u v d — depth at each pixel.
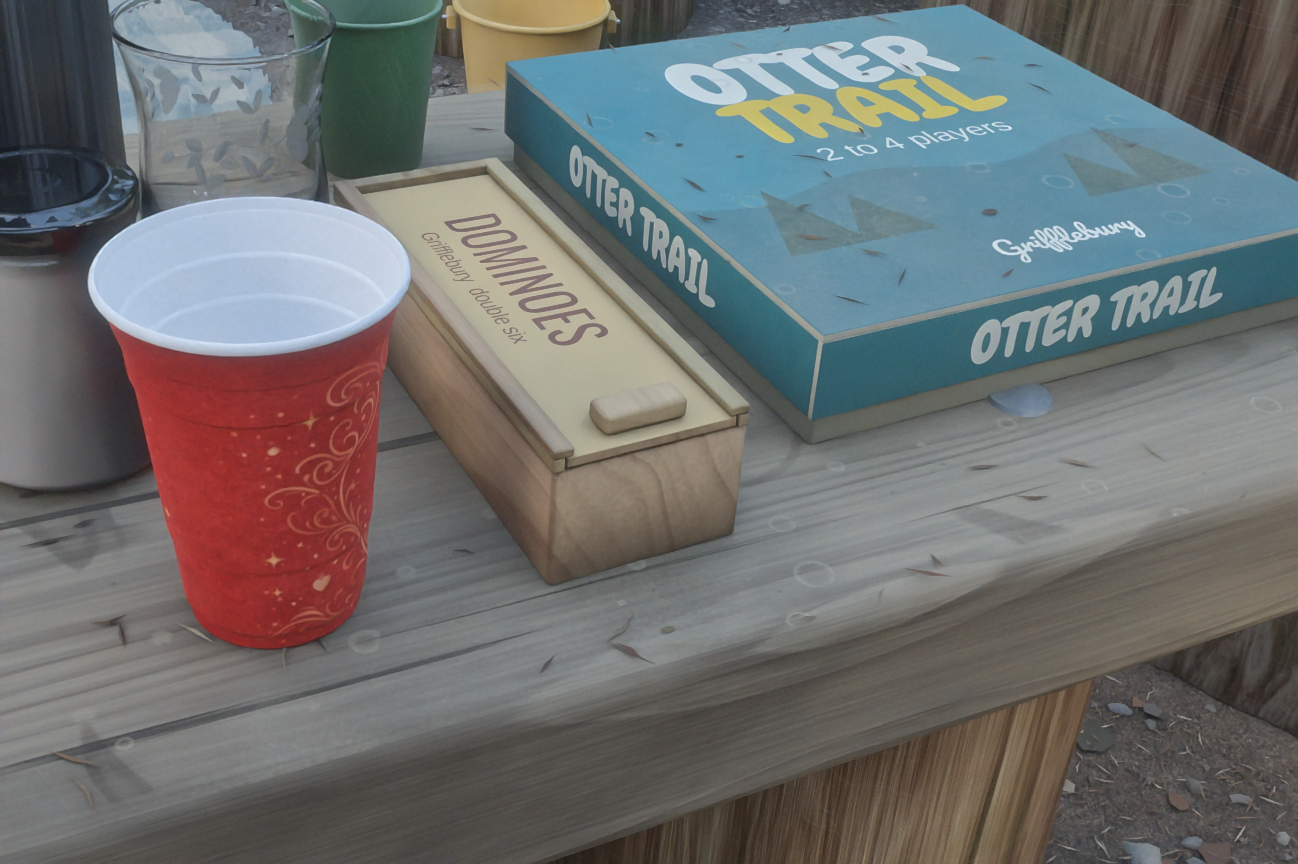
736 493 0.498
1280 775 1.076
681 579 0.487
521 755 0.447
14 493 0.500
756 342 0.563
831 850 0.679
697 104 0.680
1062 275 0.572
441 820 0.447
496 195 0.595
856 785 0.658
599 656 0.456
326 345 0.385
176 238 0.430
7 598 0.459
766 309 0.552
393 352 0.566
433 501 0.511
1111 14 1.033
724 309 0.579
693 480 0.486
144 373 0.394
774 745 0.499
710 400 0.487
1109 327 0.595
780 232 0.584
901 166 0.641
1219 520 0.548
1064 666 0.551
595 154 0.645
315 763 0.418
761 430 0.559
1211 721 1.113
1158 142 0.681
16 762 0.407
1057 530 0.523
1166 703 1.126
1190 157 0.670
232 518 0.414
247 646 0.447
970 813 0.690
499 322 0.518
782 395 0.561
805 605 0.482
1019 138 0.674
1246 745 1.097
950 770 0.662
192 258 0.435
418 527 0.500
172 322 0.435
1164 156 0.669
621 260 0.652
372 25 0.653
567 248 0.559
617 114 0.665
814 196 0.612
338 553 0.436
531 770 0.453
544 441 0.457
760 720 0.489
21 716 0.420
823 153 0.647
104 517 0.493
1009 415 0.579
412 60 0.674
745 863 0.688
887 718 0.519
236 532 0.417
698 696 0.469
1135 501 0.539
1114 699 1.130
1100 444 0.567
